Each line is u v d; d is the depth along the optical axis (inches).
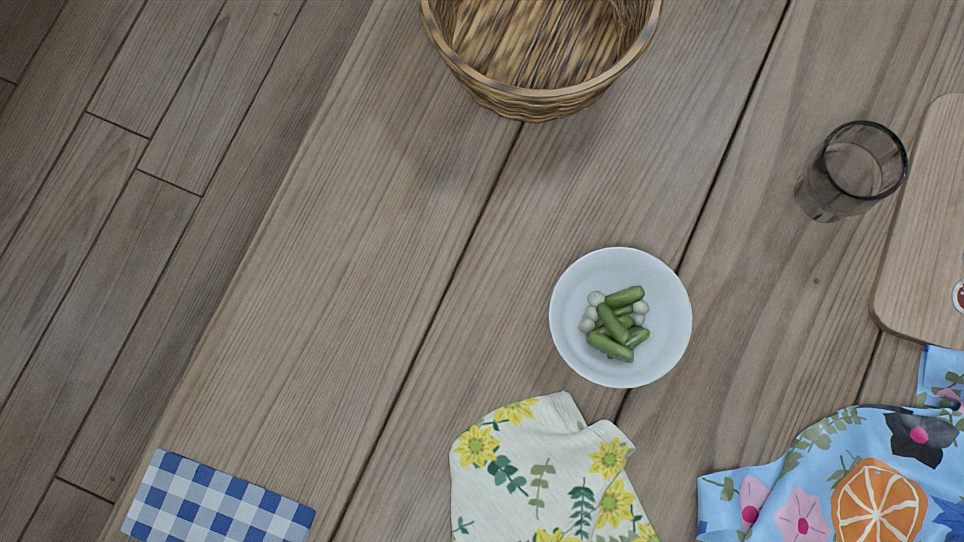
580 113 40.80
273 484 37.65
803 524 35.38
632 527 36.79
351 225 39.89
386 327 38.93
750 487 37.27
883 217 39.64
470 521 36.45
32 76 73.34
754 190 39.97
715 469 37.53
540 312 38.96
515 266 39.39
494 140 40.61
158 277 69.84
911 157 39.82
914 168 39.32
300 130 72.13
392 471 37.67
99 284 69.77
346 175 40.36
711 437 37.80
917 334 37.85
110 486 66.66
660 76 41.11
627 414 38.04
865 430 37.31
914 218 38.86
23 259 70.26
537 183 40.15
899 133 40.41
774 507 35.08
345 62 41.47
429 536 37.12
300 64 73.29
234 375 38.60
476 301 39.09
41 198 71.25
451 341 38.75
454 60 35.83
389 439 37.94
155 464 37.59
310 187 40.27
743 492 37.18
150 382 68.18
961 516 34.71
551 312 36.46
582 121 40.72
